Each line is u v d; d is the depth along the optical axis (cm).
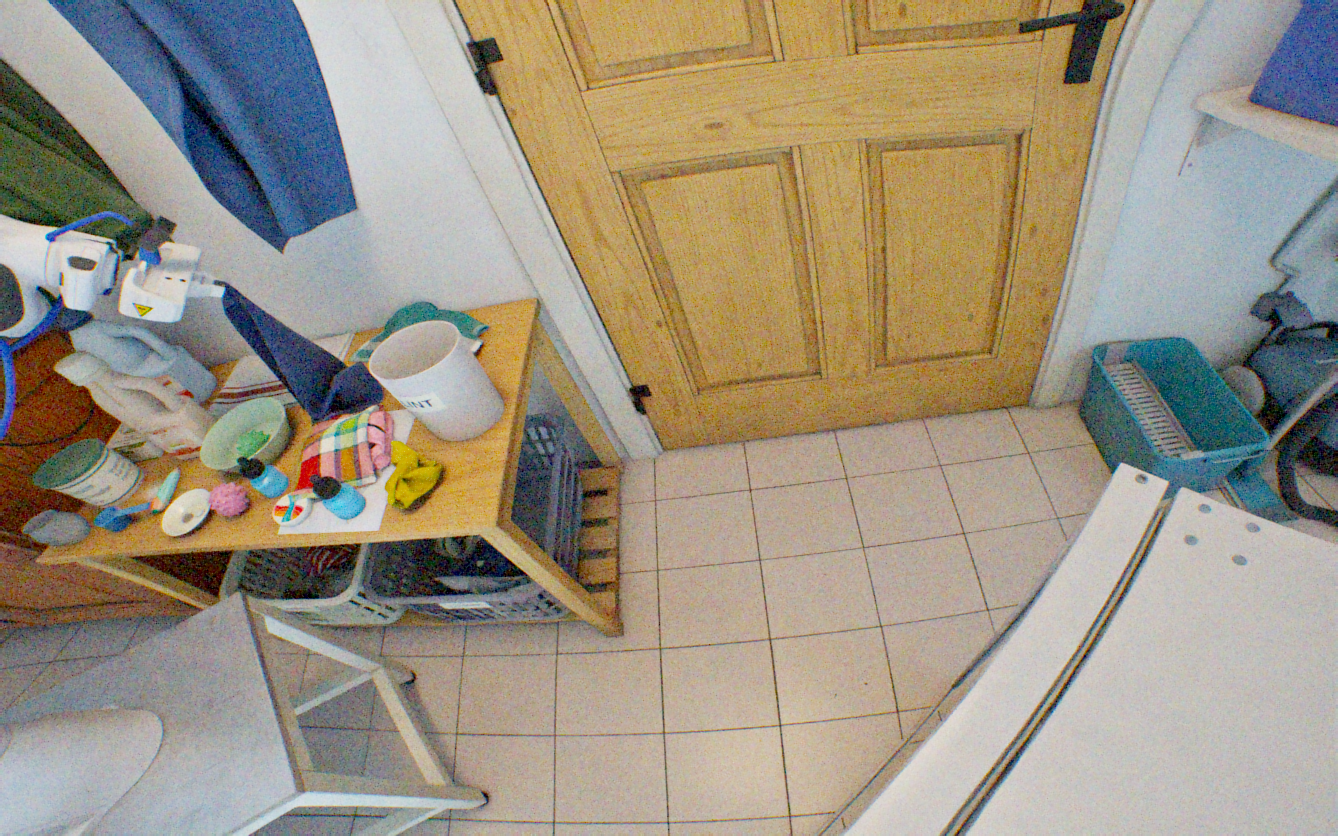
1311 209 97.5
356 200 92.7
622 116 84.5
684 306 118.5
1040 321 123.4
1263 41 74.4
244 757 67.9
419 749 101.4
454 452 89.7
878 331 127.2
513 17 69.8
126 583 109.4
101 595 116.1
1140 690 31.7
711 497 147.1
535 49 74.1
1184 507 39.1
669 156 90.9
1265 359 123.1
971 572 122.8
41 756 62.2
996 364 134.8
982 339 128.5
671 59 78.0
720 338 126.1
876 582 125.5
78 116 76.1
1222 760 28.5
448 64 73.4
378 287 109.1
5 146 68.1
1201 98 78.4
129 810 66.0
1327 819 26.9
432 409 83.7
